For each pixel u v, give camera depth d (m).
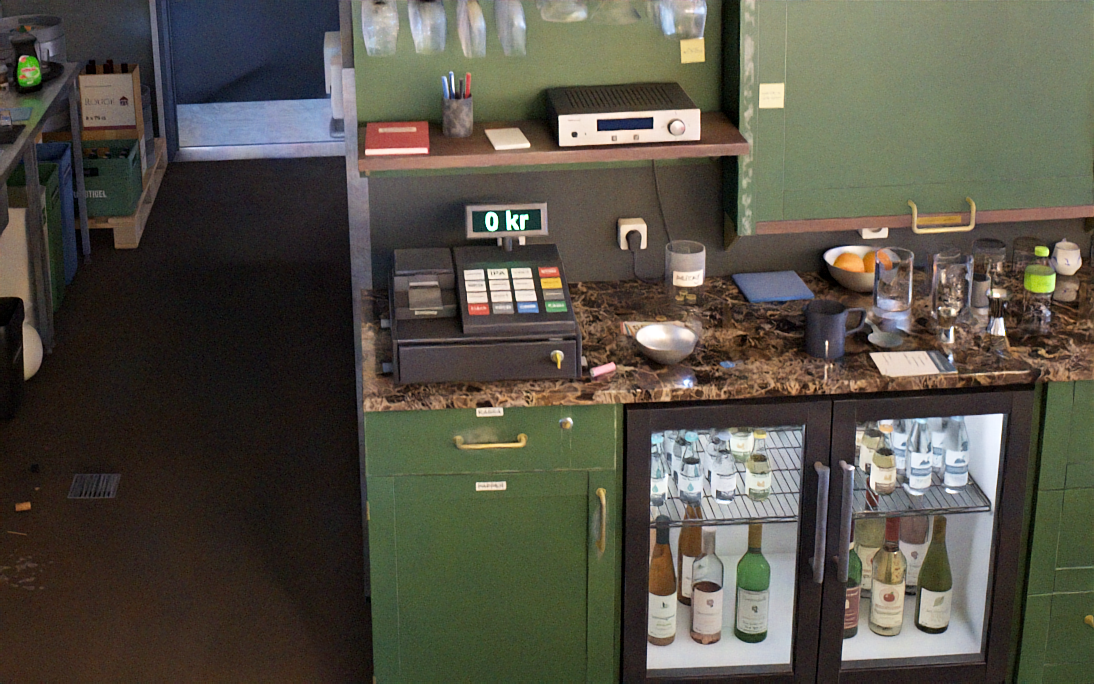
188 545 4.409
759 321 3.507
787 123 3.506
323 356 5.600
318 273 6.386
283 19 8.010
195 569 4.283
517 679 3.426
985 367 3.179
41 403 5.371
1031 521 3.255
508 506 3.334
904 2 3.423
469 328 3.317
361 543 4.357
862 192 3.521
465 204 3.807
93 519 4.584
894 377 3.176
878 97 3.475
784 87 3.485
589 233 3.796
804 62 3.472
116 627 4.031
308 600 4.097
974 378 3.157
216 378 5.481
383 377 3.378
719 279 3.763
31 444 5.077
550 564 3.356
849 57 3.461
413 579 3.391
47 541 4.476
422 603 3.403
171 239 6.892
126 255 6.734
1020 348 3.249
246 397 5.318
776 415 3.239
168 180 7.714
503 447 3.262
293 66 8.059
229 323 5.947
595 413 3.266
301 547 4.359
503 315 3.334
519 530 3.344
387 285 3.869
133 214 6.827
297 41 8.028
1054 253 3.617
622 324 3.552
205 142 8.186
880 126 3.488
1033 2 3.397
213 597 4.142
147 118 7.445
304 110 8.103
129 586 4.220
